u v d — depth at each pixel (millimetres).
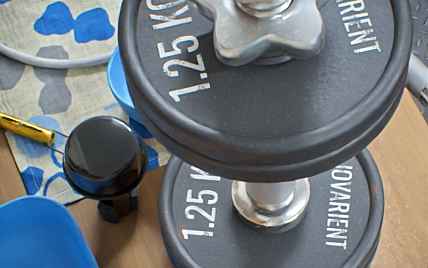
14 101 853
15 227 791
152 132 527
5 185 825
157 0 529
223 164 509
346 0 527
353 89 507
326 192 687
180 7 527
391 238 800
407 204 811
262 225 667
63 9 886
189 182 692
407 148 829
